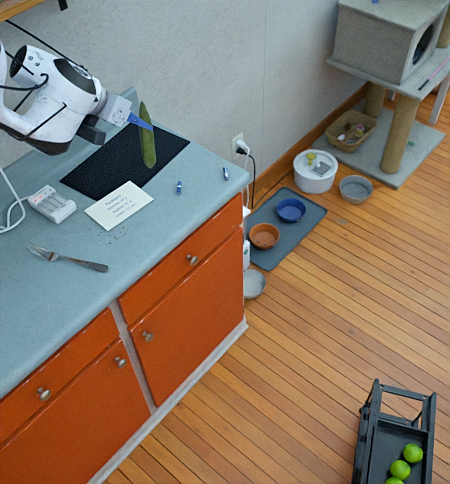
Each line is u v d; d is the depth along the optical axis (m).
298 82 2.322
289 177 2.610
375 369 1.970
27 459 1.305
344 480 1.732
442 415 1.856
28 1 1.000
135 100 1.564
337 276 2.235
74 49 1.329
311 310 2.135
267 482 1.734
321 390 1.925
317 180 2.450
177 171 1.444
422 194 2.515
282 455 1.786
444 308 2.124
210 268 1.558
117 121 1.174
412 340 2.040
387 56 2.134
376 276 2.230
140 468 1.772
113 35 1.402
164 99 1.691
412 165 2.596
